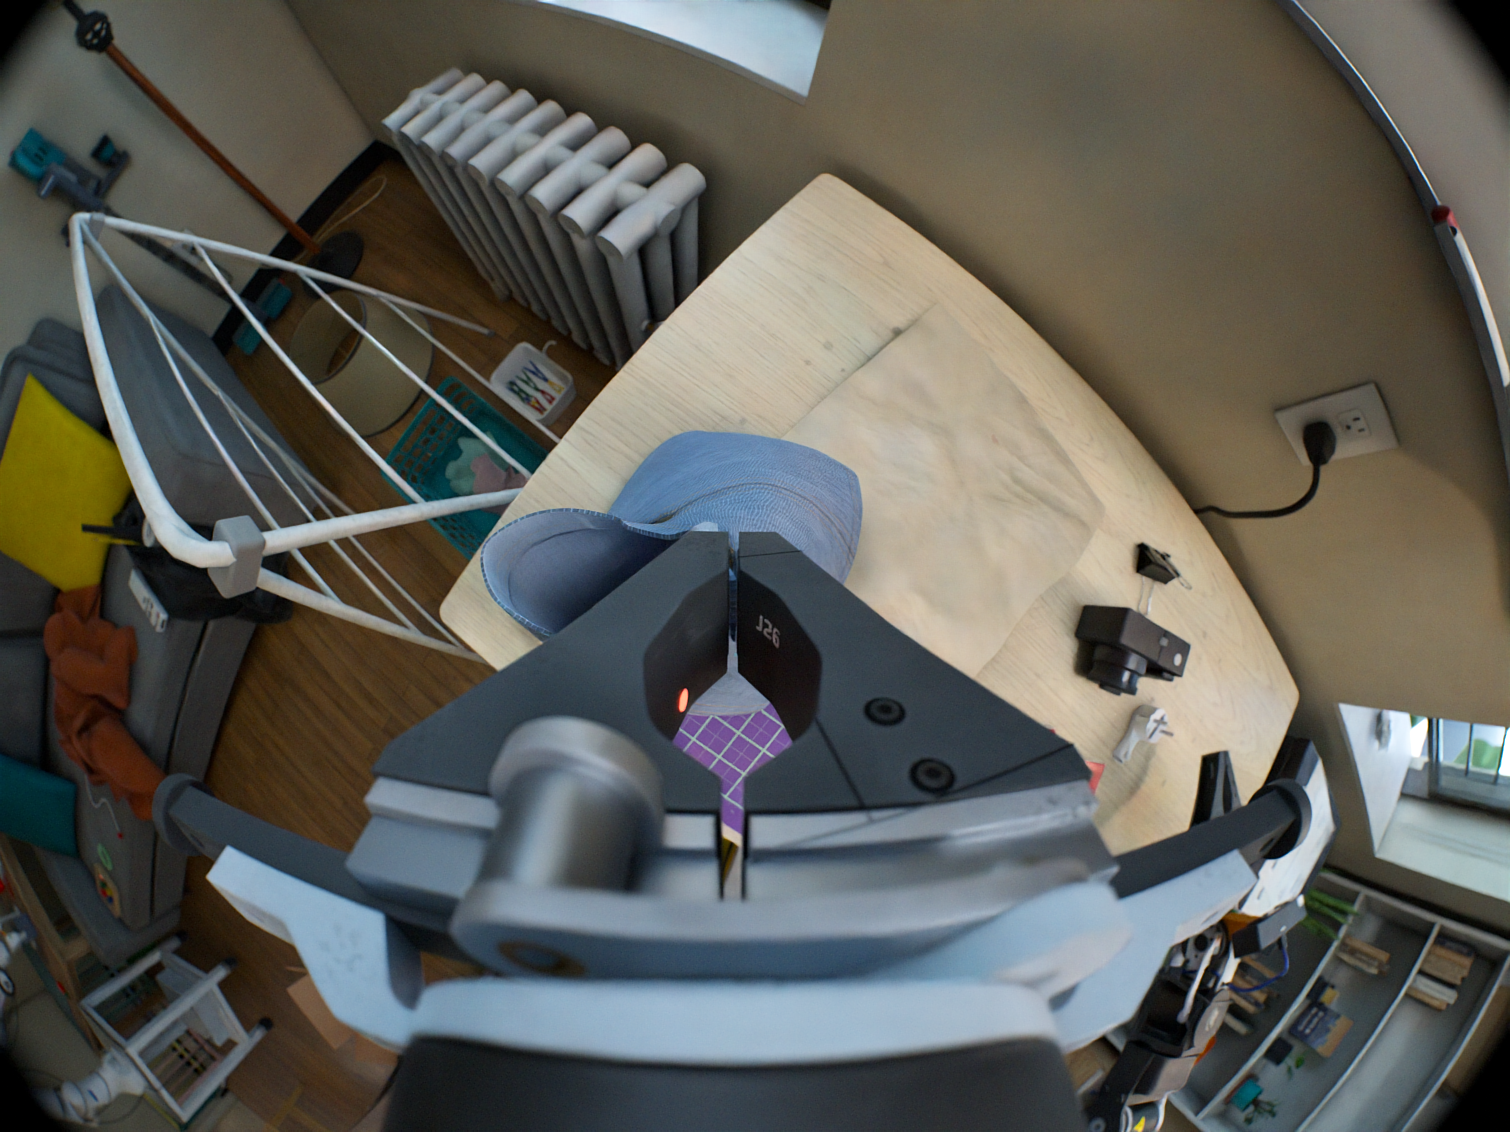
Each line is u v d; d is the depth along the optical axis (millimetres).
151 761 561
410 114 493
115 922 444
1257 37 79
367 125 917
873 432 411
